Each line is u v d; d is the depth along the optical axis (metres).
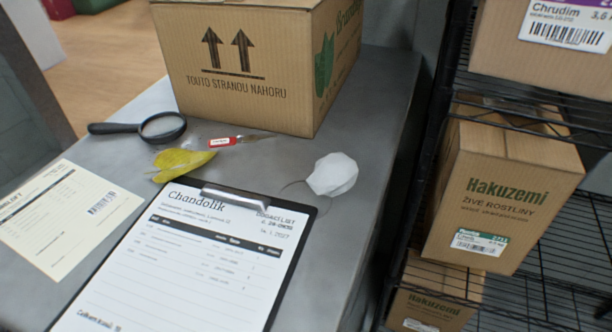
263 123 0.558
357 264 0.381
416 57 0.780
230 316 0.333
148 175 0.494
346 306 0.352
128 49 3.057
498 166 0.512
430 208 0.715
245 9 0.434
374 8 0.779
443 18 0.736
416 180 0.496
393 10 0.766
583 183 0.859
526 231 0.579
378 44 0.835
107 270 0.371
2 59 1.491
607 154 0.784
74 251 0.393
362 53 0.794
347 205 0.446
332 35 0.527
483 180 0.538
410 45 0.806
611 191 0.842
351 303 0.997
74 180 0.488
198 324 0.326
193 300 0.346
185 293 0.352
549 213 0.537
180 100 0.585
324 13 0.461
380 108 0.615
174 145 0.546
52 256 0.387
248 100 0.536
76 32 3.533
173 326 0.324
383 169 0.495
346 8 0.576
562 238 1.003
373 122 0.583
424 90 0.870
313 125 0.531
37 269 0.374
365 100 0.636
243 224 0.421
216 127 0.580
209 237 0.406
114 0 4.135
